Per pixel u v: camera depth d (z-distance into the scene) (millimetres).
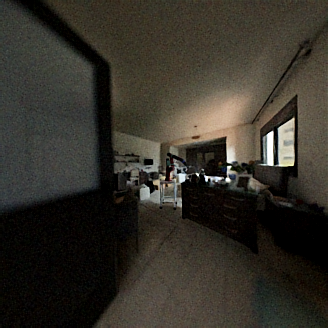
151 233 1300
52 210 421
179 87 1637
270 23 897
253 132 3166
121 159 3967
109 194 655
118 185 3266
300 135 1229
